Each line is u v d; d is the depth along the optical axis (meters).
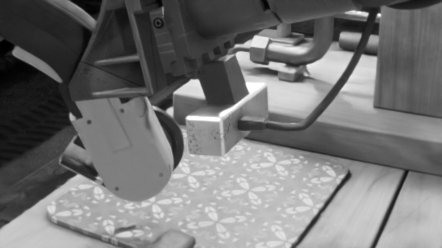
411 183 0.665
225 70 0.468
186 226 0.582
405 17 0.715
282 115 0.737
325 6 0.427
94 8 3.062
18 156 2.588
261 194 0.635
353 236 0.577
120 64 0.472
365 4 0.375
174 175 0.669
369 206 0.625
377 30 4.284
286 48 0.839
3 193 2.305
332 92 0.447
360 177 0.678
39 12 0.483
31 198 2.287
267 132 0.749
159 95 3.203
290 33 1.104
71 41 0.489
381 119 0.721
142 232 0.571
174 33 0.450
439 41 0.705
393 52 0.728
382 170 0.692
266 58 0.849
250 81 0.826
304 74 0.851
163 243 0.536
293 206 0.615
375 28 4.325
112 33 0.471
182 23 0.447
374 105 0.749
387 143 0.693
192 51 0.452
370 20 0.447
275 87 0.808
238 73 0.484
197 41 0.461
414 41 0.716
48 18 0.484
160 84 0.455
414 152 0.683
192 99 0.780
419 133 0.687
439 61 0.709
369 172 0.688
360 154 0.708
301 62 0.830
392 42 0.727
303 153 0.717
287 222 0.589
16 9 0.479
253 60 0.850
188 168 0.683
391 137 0.690
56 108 3.043
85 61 0.484
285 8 0.434
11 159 2.562
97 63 0.479
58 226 0.586
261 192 0.639
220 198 0.628
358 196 0.642
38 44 0.489
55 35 0.486
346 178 0.677
